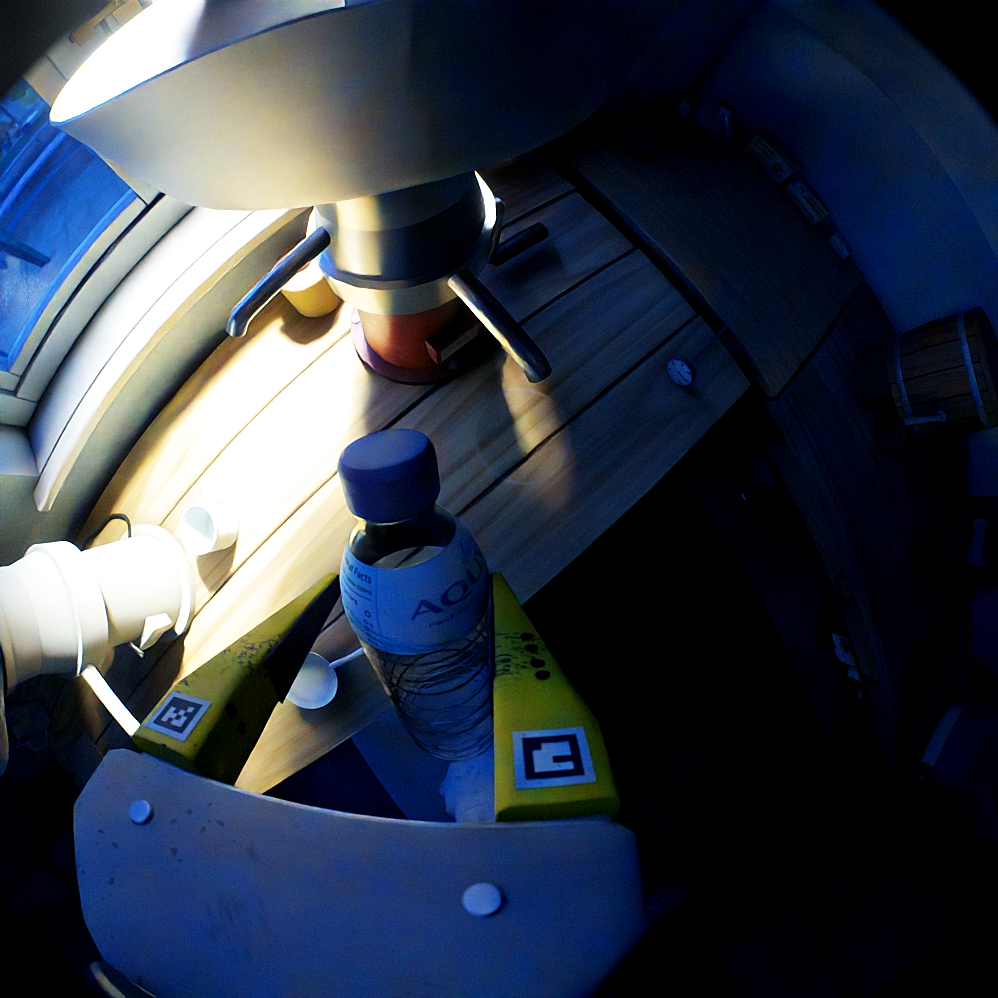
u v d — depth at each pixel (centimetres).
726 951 143.9
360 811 128.4
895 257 46.6
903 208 35.3
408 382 49.5
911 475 58.7
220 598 48.7
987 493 49.1
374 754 62.4
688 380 50.5
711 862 142.1
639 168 53.1
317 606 13.7
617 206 53.1
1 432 25.2
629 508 52.8
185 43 6.5
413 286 27.7
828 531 67.3
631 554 135.3
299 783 126.5
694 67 43.8
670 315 53.3
